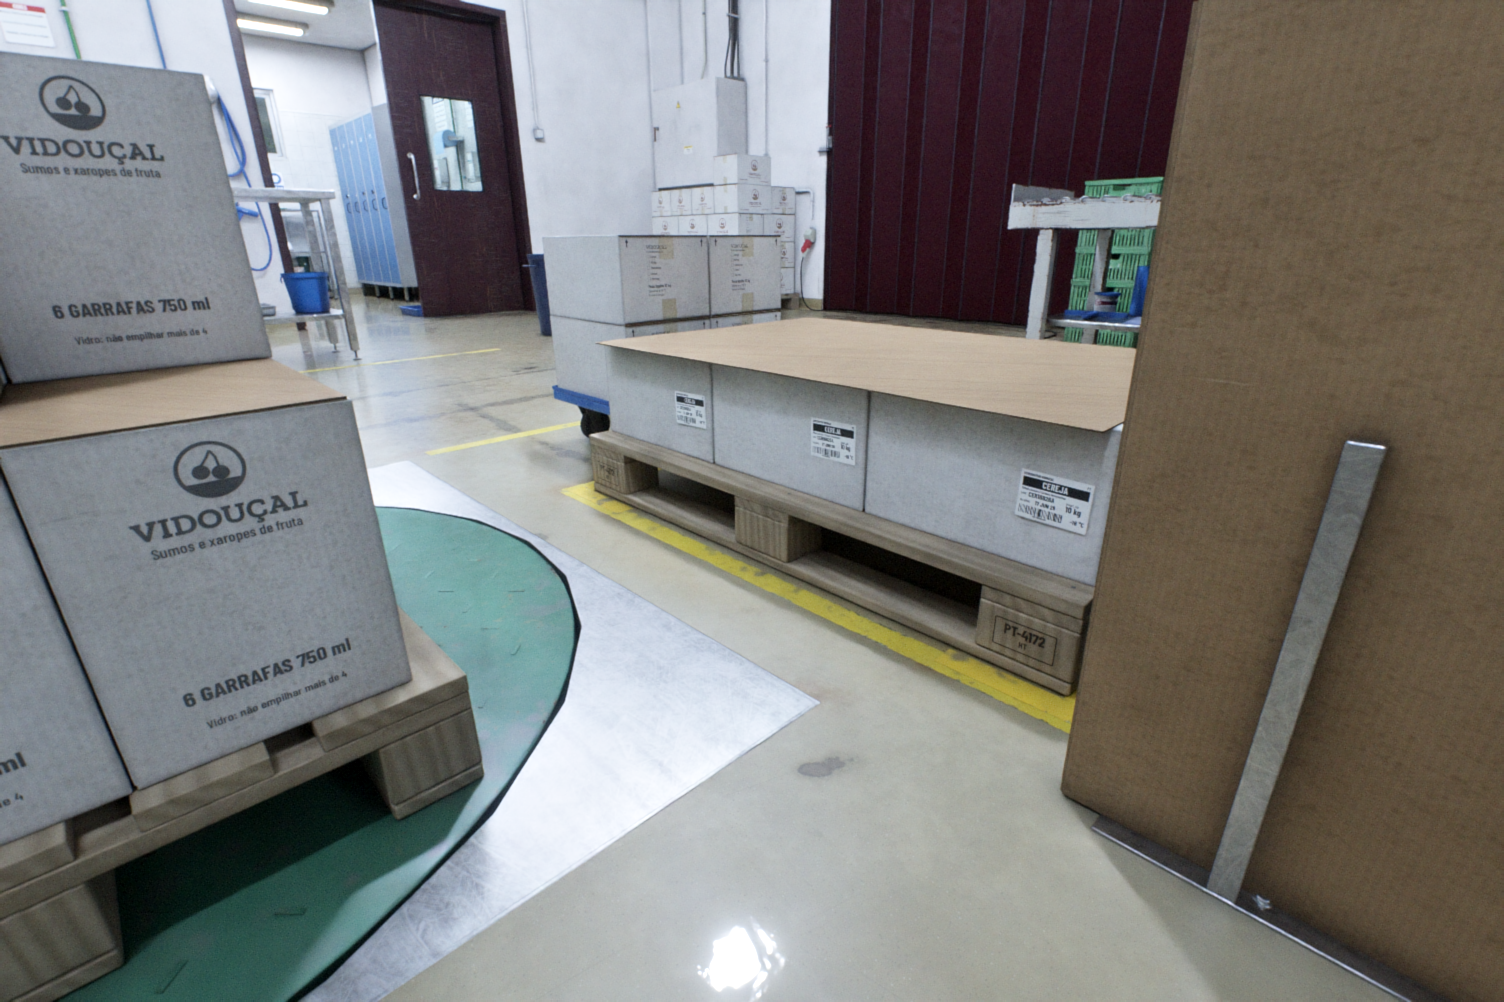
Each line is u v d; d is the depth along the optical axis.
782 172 6.103
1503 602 0.465
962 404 0.975
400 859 0.696
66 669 0.536
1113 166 4.302
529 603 1.192
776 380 1.259
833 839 0.717
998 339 1.613
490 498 1.684
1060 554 0.951
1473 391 0.448
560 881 0.671
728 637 1.086
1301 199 0.483
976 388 1.075
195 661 0.596
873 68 5.292
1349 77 0.447
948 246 5.276
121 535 0.541
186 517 0.567
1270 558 0.558
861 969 0.588
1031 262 4.810
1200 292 0.542
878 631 1.099
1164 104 4.038
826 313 5.909
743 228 5.643
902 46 5.114
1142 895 0.651
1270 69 0.474
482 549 1.404
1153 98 4.096
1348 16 0.440
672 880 0.672
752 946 0.608
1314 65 0.458
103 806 0.603
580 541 1.438
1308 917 0.615
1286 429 0.527
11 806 0.533
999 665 1.000
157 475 0.547
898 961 0.594
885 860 0.692
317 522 0.638
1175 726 0.654
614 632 1.102
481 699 0.942
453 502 1.660
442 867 0.687
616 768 0.816
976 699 0.935
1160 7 3.958
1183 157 0.525
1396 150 0.442
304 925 0.628
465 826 0.736
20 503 0.496
